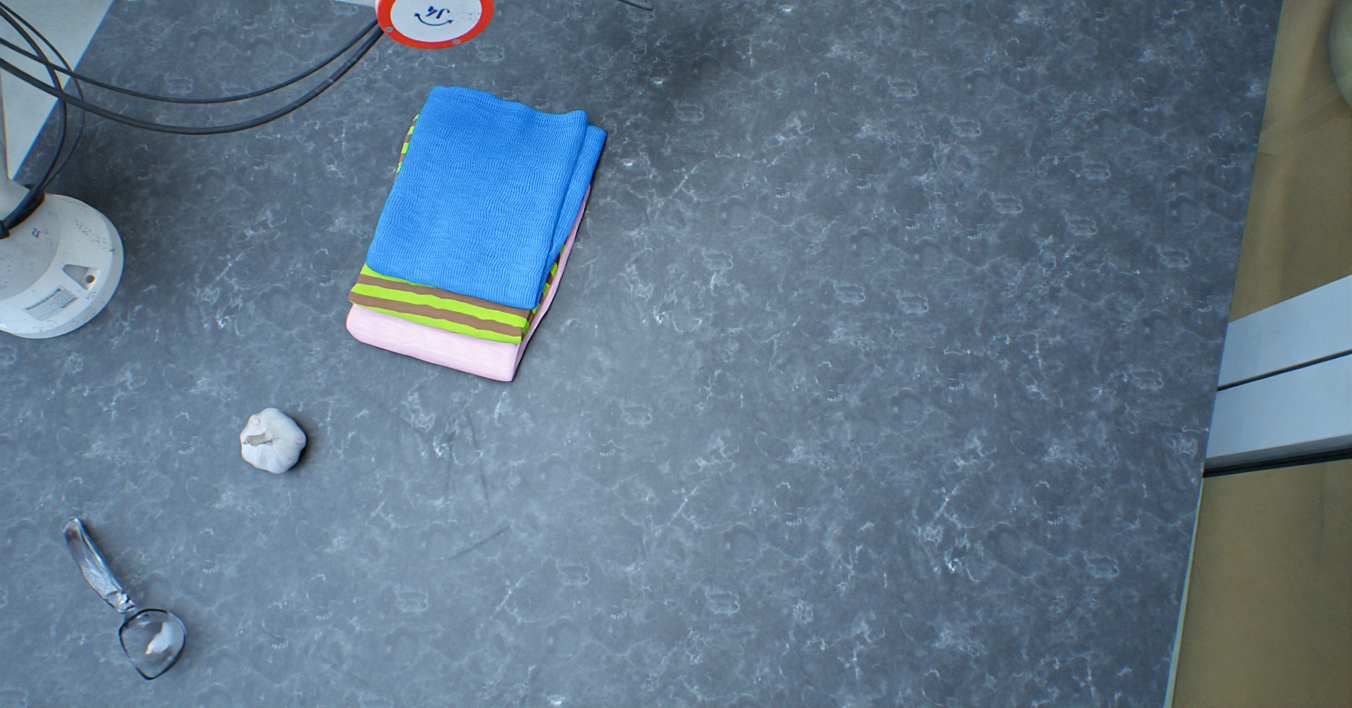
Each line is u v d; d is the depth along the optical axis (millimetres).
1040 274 864
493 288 806
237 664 771
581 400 831
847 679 770
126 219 876
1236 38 931
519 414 828
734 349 844
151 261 865
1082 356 843
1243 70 922
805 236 873
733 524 803
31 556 794
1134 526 803
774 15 937
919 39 930
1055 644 777
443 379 836
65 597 785
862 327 850
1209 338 848
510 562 794
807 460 818
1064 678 770
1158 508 808
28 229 755
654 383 835
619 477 813
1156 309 855
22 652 773
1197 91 915
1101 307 856
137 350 842
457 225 821
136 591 787
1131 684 769
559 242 835
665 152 896
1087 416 829
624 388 834
